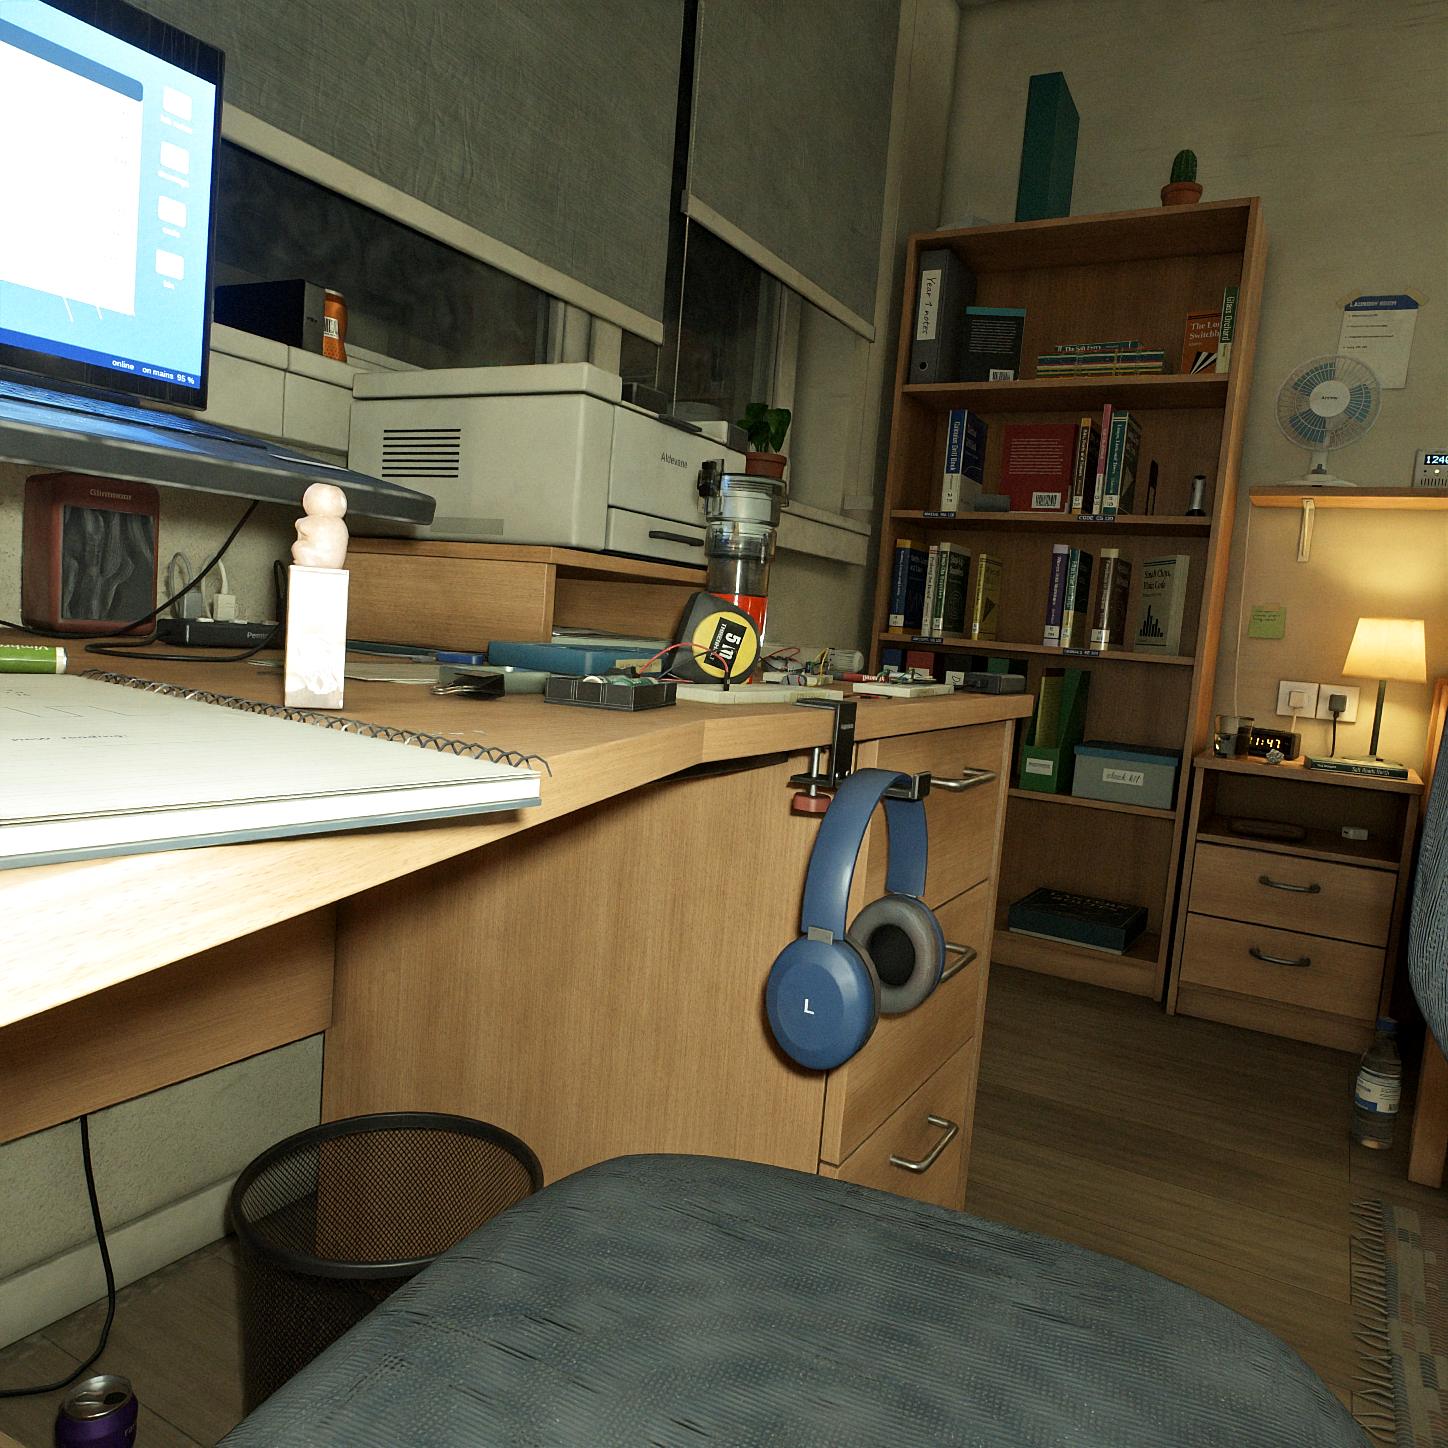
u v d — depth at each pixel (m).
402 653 1.032
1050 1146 1.756
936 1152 1.086
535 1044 1.104
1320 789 2.606
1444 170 2.457
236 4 1.135
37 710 0.353
